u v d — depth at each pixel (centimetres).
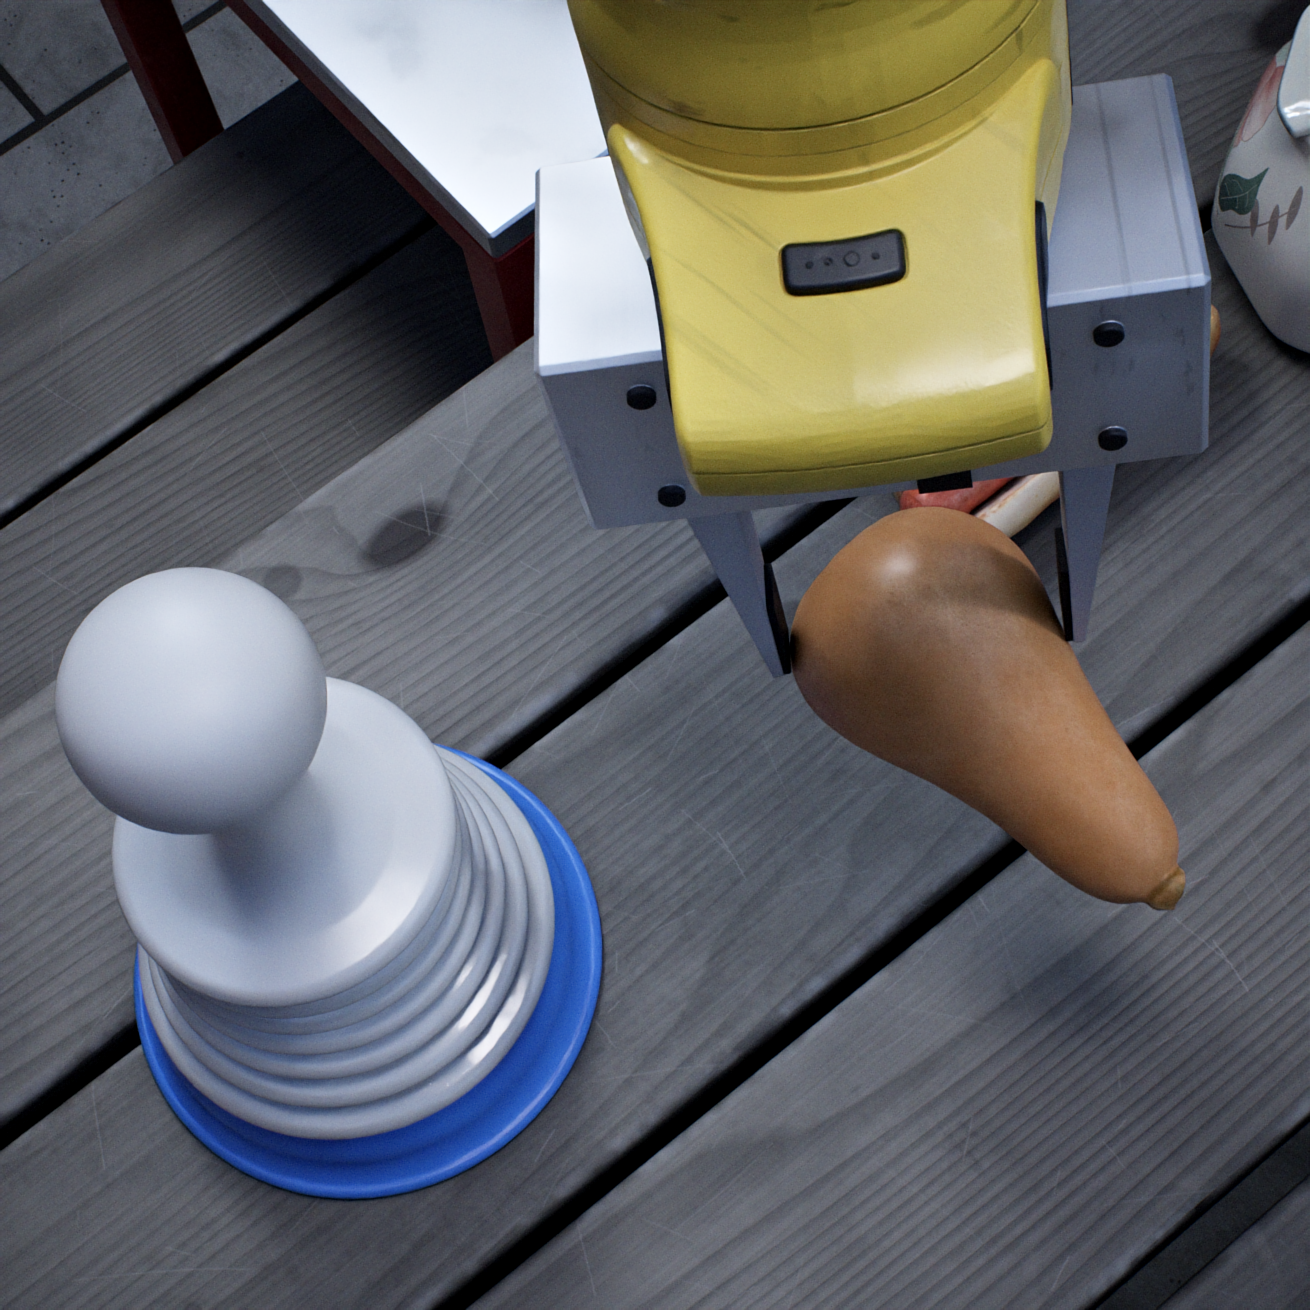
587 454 49.1
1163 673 74.1
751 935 71.7
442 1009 65.0
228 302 120.2
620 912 72.4
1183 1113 68.4
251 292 120.3
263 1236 69.2
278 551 78.6
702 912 72.1
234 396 117.8
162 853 61.4
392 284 119.7
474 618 77.0
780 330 39.7
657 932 72.0
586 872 72.7
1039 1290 66.7
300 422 116.8
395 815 61.3
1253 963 70.0
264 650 51.8
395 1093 65.8
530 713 75.5
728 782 73.8
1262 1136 67.9
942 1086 69.3
